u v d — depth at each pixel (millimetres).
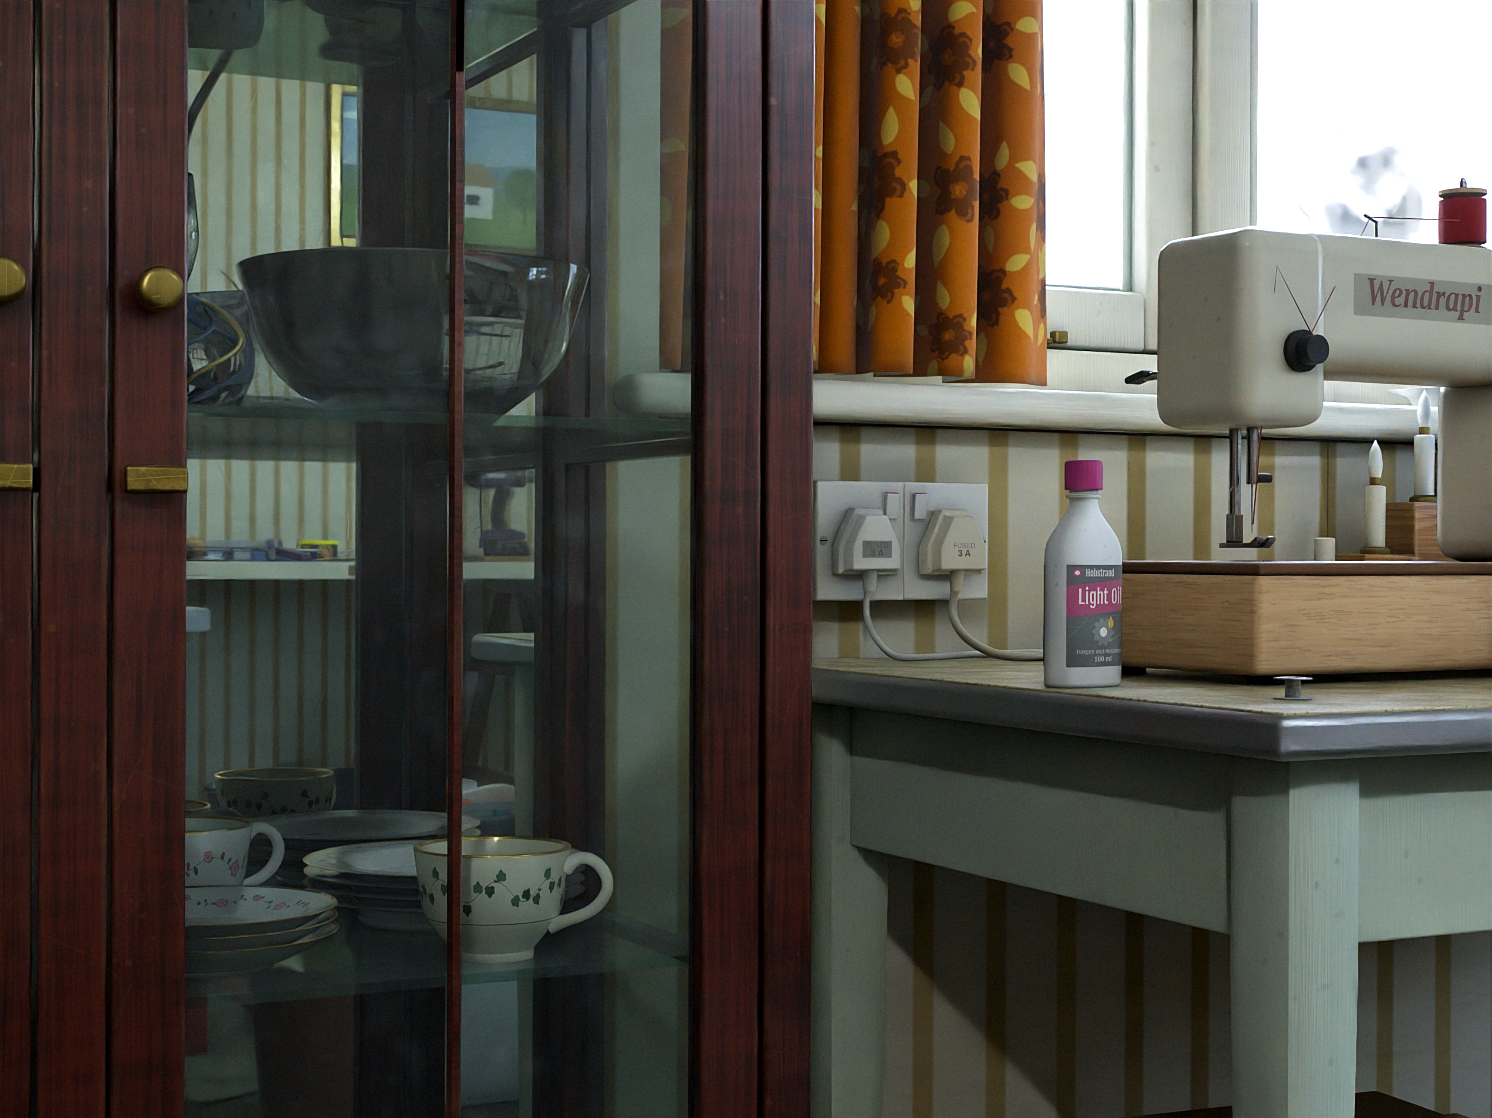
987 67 1813
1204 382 1382
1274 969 1135
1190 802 1220
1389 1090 1905
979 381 1822
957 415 1656
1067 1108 1754
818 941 1559
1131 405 1725
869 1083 1562
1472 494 1517
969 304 1763
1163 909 1241
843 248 1737
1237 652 1313
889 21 1728
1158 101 1981
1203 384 1383
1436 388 1929
